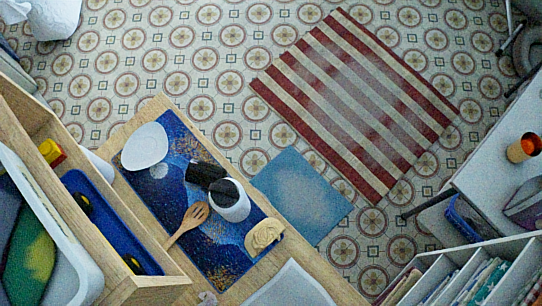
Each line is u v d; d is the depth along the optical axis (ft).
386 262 6.430
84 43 7.627
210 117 7.144
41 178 1.624
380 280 6.357
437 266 5.006
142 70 7.424
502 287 2.906
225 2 7.769
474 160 4.152
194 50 7.502
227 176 4.081
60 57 7.564
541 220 3.820
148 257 2.403
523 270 2.933
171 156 4.232
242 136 7.040
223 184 3.315
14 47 7.678
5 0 5.762
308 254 3.947
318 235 6.557
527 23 7.561
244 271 3.912
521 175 4.095
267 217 4.046
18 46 7.679
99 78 7.409
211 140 7.033
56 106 7.285
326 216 6.638
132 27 7.682
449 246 5.924
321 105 7.139
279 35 7.542
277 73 7.304
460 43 7.443
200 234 4.015
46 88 7.393
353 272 6.403
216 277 3.902
